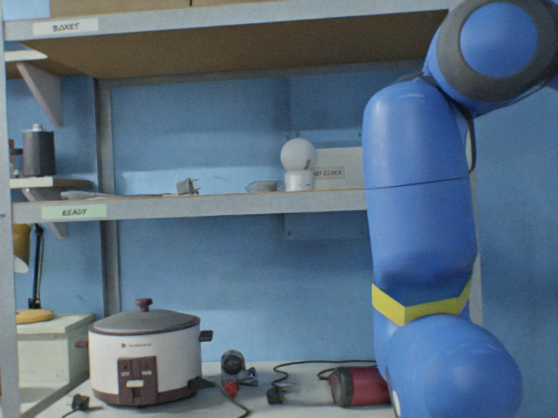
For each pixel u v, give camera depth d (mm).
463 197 706
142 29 1299
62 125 1937
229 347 1894
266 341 1882
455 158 703
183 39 1484
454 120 717
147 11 1297
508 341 1807
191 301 1905
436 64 693
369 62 1829
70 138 1940
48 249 1952
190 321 1551
